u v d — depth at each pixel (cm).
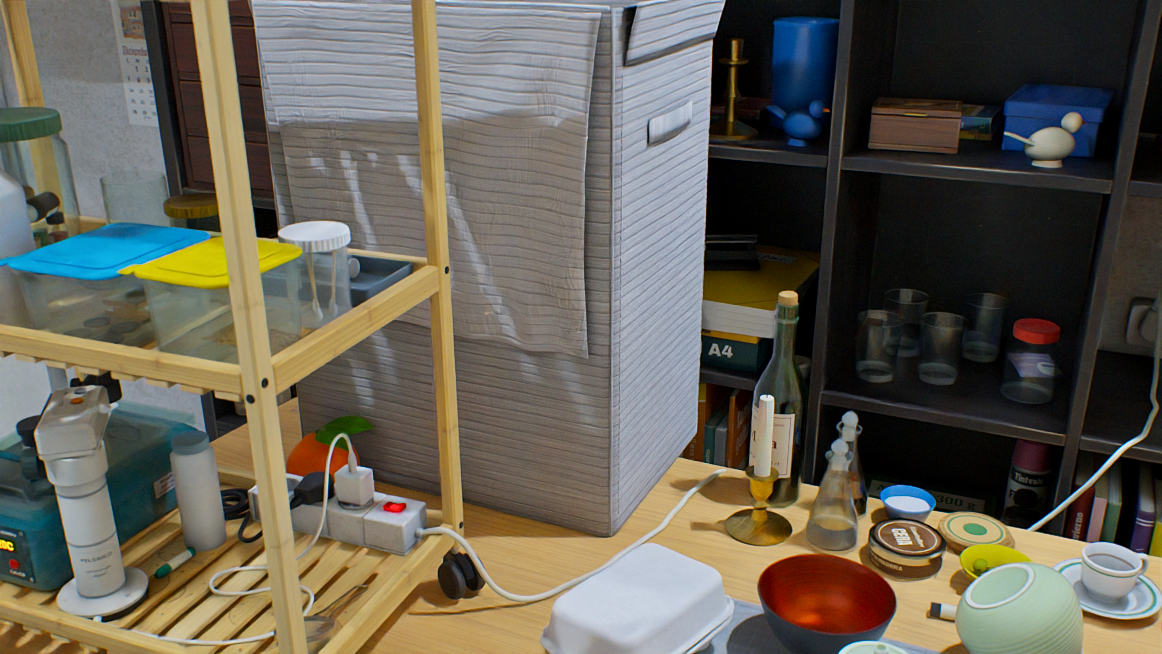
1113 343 177.1
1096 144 146.5
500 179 127.6
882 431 197.8
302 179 139.9
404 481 152.6
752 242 183.9
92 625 108.3
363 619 109.3
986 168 141.5
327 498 127.5
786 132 156.6
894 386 163.8
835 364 169.5
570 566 135.0
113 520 112.8
